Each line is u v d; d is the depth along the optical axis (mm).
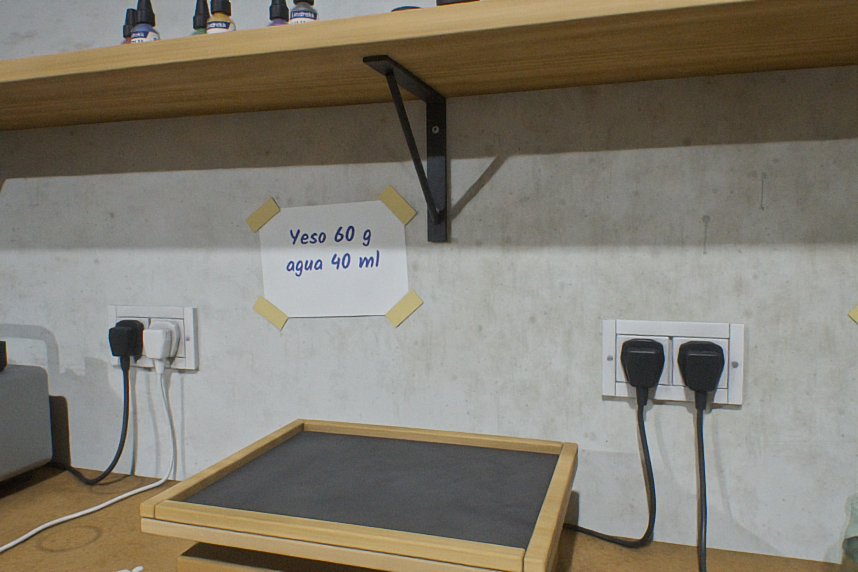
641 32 436
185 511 424
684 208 575
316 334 699
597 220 599
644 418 600
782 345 560
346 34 458
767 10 394
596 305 605
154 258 756
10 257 824
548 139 607
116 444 795
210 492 472
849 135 532
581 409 617
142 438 782
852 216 536
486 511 433
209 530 419
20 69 551
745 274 564
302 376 708
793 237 551
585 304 608
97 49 525
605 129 590
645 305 592
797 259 551
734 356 565
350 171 671
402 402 674
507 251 627
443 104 628
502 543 389
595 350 609
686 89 567
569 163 603
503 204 625
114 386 789
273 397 722
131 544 604
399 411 676
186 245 741
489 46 463
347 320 686
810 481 562
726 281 569
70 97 620
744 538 582
